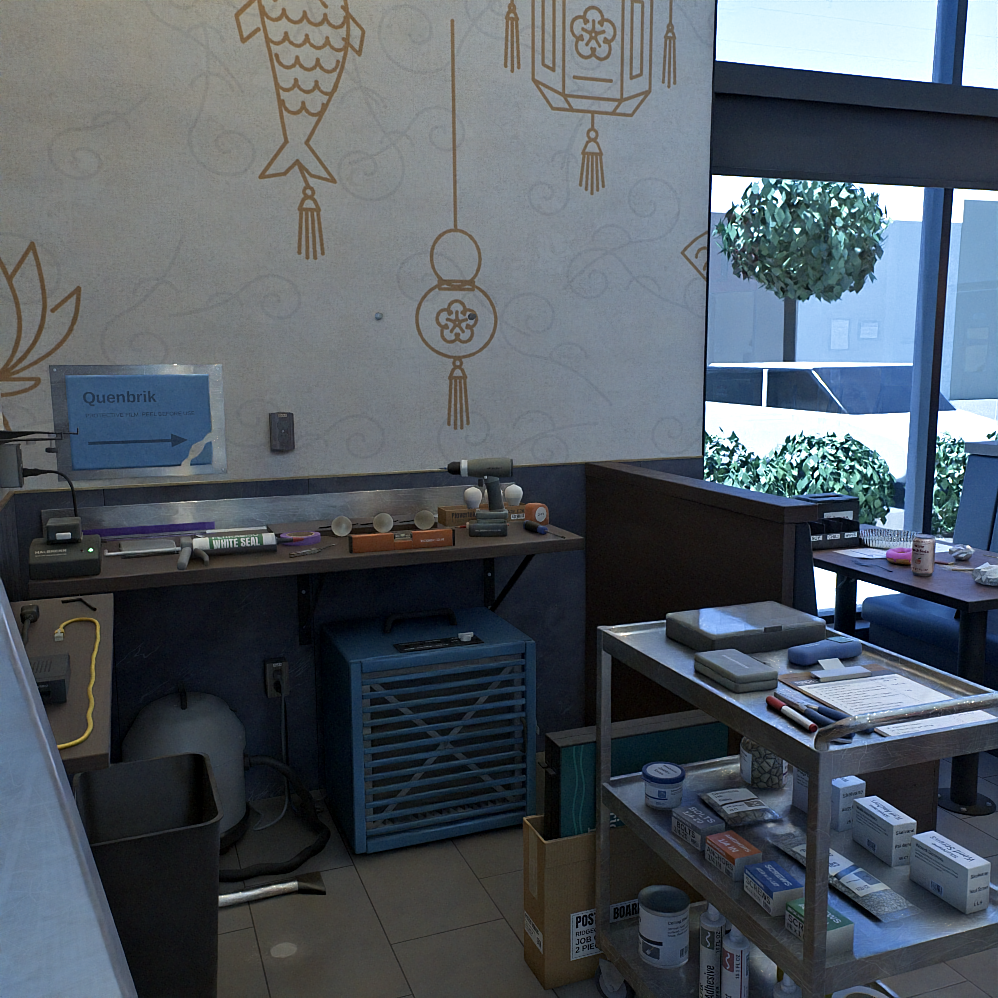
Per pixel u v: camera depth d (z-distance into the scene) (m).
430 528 3.072
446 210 3.192
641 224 3.451
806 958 1.492
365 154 3.075
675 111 3.437
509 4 3.174
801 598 2.495
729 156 3.594
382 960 2.370
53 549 2.435
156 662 3.048
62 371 2.849
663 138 3.435
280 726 3.219
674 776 2.034
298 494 3.134
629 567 3.215
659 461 3.598
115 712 3.025
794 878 1.775
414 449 3.265
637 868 2.301
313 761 3.277
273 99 2.955
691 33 3.418
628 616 3.243
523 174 3.269
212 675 3.116
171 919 2.023
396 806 2.897
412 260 3.174
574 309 3.404
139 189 2.858
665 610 3.014
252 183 2.966
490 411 3.344
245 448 3.066
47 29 2.724
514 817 2.983
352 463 3.196
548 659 3.545
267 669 3.122
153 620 3.027
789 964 1.538
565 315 3.395
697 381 3.622
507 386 3.354
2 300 2.772
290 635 3.189
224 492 3.050
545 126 3.274
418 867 2.791
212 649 3.105
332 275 3.089
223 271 2.971
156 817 2.350
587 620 3.540
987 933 1.608
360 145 3.065
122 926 1.987
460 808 2.965
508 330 3.327
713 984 1.877
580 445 3.485
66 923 0.376
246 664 3.150
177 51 2.845
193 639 3.079
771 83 3.549
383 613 3.293
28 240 2.775
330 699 3.035
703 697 1.718
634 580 3.188
